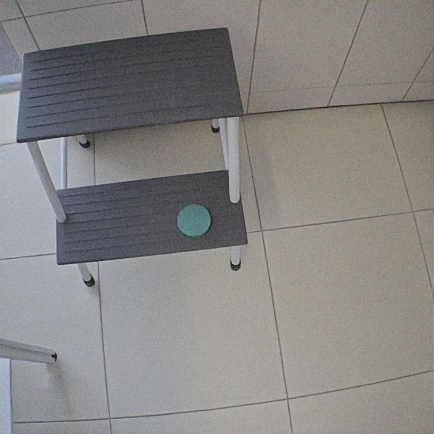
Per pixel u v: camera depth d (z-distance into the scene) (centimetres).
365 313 118.9
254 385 112.7
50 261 124.4
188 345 116.4
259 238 126.6
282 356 115.3
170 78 85.6
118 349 116.0
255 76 122.8
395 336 116.5
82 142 132.9
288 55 115.5
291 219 128.5
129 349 116.0
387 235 126.6
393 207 129.6
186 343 116.6
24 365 114.1
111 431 108.6
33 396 111.2
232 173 97.2
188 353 115.7
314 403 110.8
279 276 122.8
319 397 111.3
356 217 128.6
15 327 117.7
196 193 104.4
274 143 136.9
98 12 93.5
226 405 110.9
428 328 117.0
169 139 137.6
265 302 120.3
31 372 113.5
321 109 141.2
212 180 105.5
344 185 132.1
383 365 113.8
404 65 123.6
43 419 109.2
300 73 123.5
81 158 135.5
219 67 86.6
